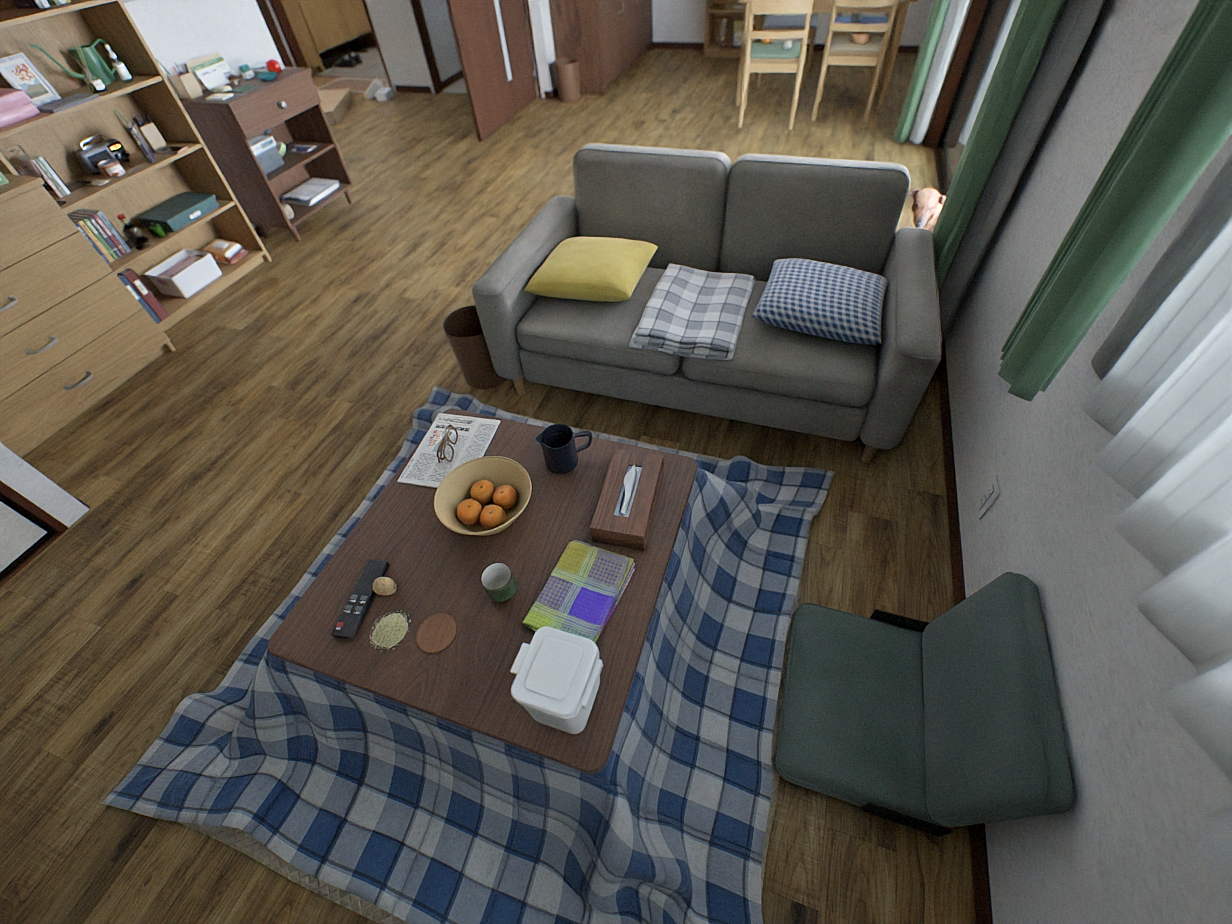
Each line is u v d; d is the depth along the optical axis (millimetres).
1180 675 766
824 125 4077
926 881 1173
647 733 1202
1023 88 1551
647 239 2207
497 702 1094
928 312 1618
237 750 1352
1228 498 691
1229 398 728
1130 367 972
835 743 1285
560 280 1919
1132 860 781
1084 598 1011
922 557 1680
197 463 2122
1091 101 1405
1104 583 965
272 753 1341
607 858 1059
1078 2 1417
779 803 1281
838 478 1899
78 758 1433
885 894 1162
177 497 2012
